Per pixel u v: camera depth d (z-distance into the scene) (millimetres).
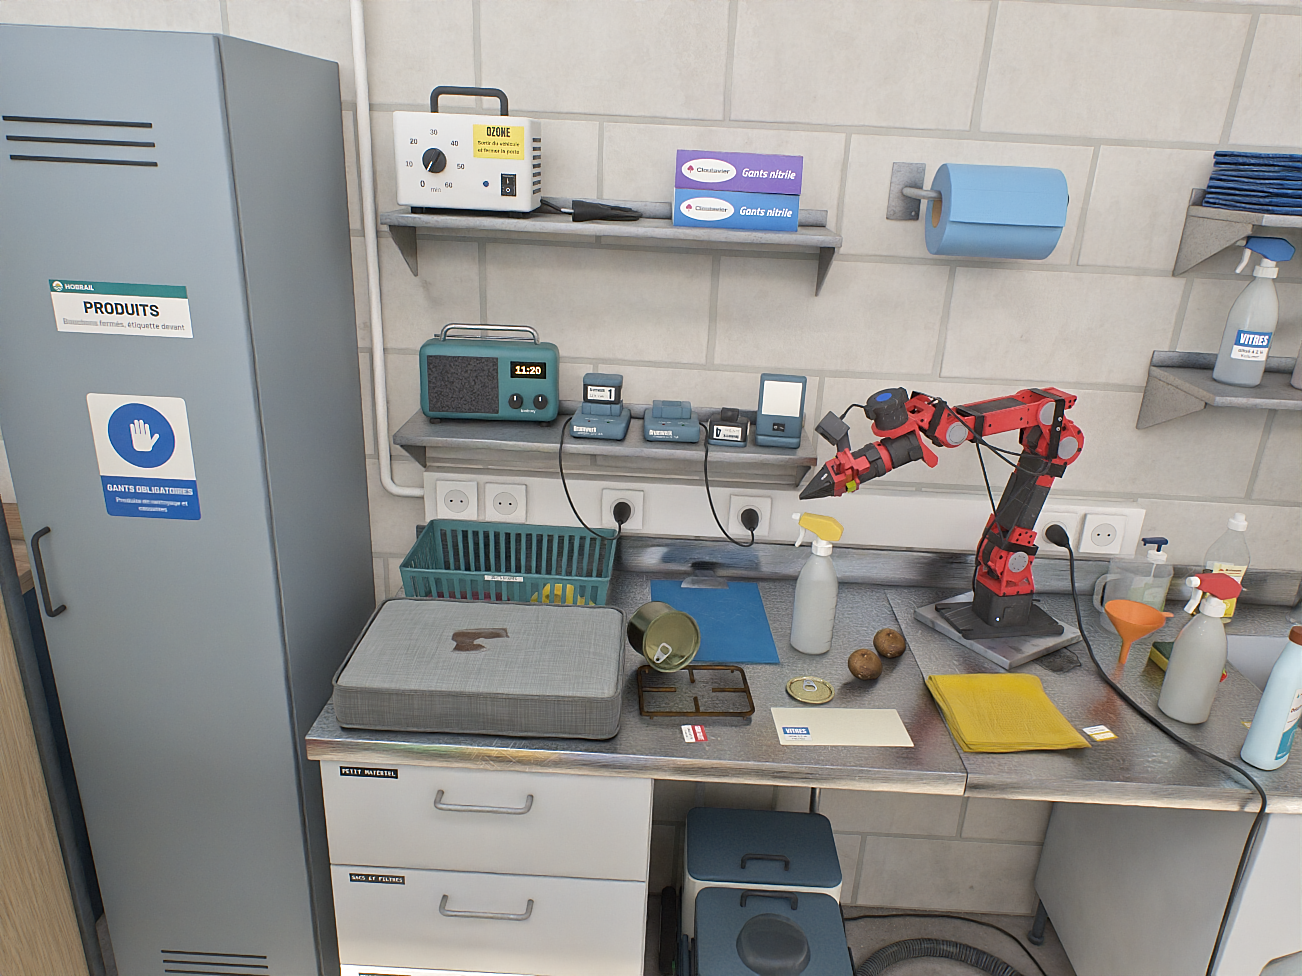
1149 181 1687
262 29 1637
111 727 1604
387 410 1880
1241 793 1377
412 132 1523
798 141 1678
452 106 1675
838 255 1750
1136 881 1770
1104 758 1430
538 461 1911
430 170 1528
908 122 1663
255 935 1765
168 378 1379
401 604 1622
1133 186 1691
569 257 1763
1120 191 1694
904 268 1754
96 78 1234
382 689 1380
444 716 1396
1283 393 1623
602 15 1615
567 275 1775
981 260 1745
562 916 1512
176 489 1441
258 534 1466
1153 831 1720
